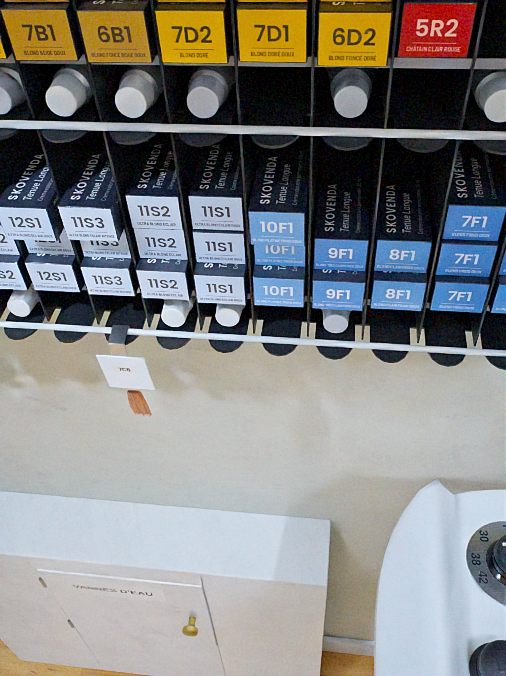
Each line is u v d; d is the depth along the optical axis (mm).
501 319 553
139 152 506
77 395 956
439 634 631
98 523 1150
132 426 998
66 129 421
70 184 481
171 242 498
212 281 502
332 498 1084
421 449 953
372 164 528
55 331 566
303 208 449
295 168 482
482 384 834
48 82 445
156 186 474
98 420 997
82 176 487
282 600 1139
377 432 935
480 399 856
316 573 1073
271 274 495
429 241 467
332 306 506
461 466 972
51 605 1295
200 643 1349
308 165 484
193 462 1053
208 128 408
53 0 373
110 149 442
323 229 481
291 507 1122
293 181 471
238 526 1135
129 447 1043
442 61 375
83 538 1132
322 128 401
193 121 422
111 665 1546
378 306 505
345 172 529
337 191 512
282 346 543
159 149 508
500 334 542
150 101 420
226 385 897
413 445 948
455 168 474
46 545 1126
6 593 1275
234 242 489
